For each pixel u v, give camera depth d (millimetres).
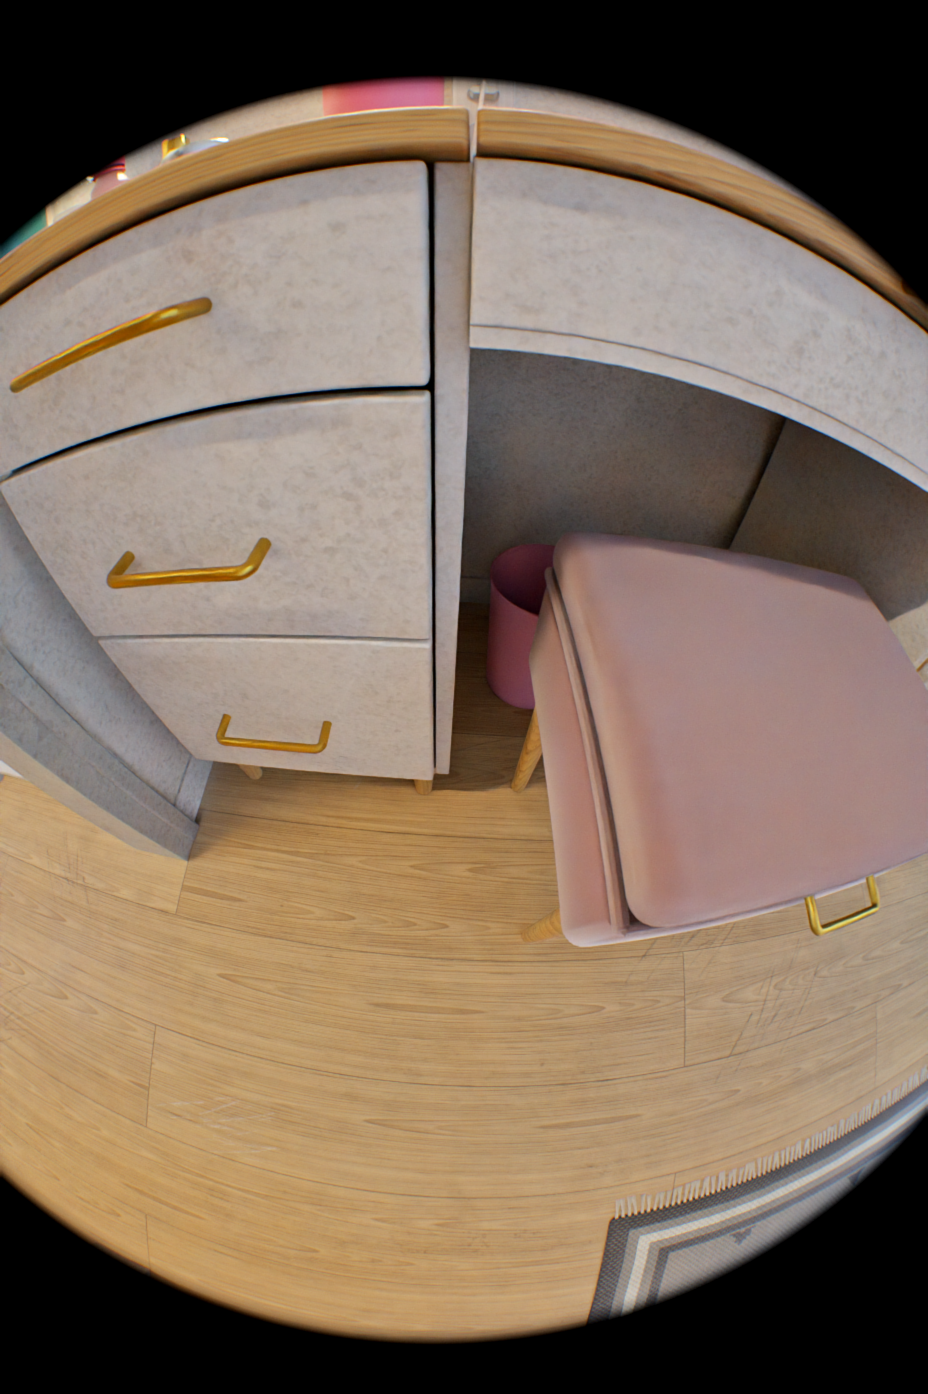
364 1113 432
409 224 109
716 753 220
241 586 299
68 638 383
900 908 519
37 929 532
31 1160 253
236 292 131
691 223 86
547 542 822
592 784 274
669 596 295
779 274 91
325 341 158
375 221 107
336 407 189
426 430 201
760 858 184
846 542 404
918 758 210
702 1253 215
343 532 258
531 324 148
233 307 138
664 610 286
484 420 623
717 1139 358
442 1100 446
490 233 112
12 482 200
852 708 238
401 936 586
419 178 89
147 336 142
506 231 110
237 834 670
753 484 626
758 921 563
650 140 51
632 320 137
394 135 65
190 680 405
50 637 355
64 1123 331
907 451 135
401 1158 391
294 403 189
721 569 320
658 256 106
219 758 556
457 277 142
